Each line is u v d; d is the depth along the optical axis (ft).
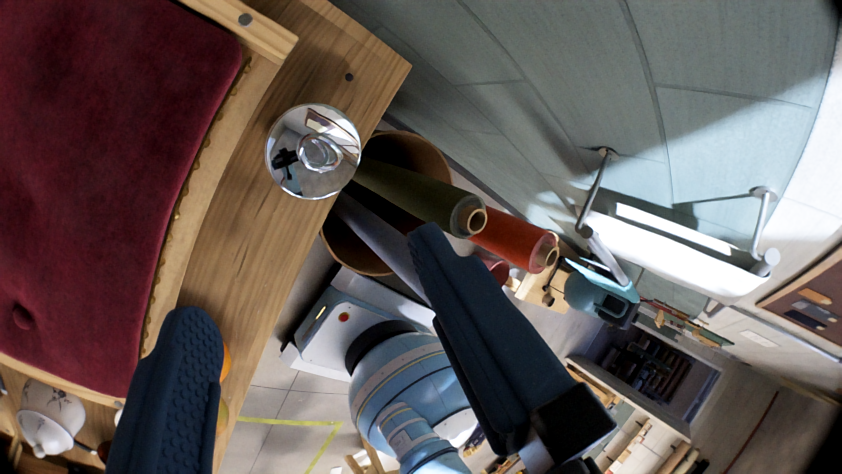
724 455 5.401
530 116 1.795
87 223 0.495
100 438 0.722
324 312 3.595
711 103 0.724
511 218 1.744
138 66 0.484
